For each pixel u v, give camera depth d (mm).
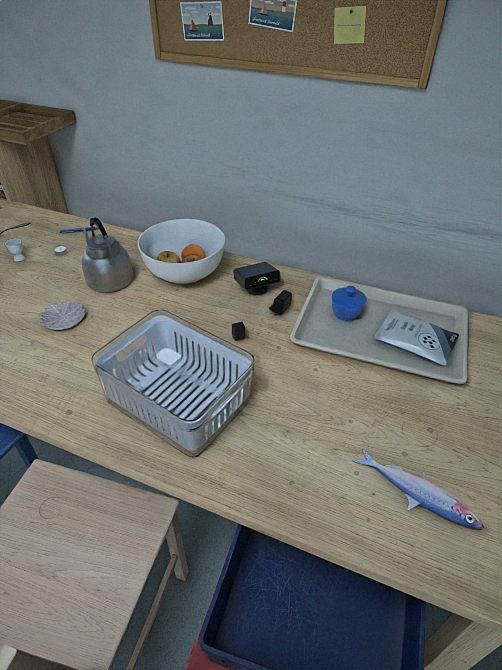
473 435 967
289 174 1703
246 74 1541
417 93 1380
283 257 1945
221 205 1906
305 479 888
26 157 1962
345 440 955
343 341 1175
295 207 1777
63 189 2203
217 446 942
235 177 1799
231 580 1004
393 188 1584
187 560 1496
